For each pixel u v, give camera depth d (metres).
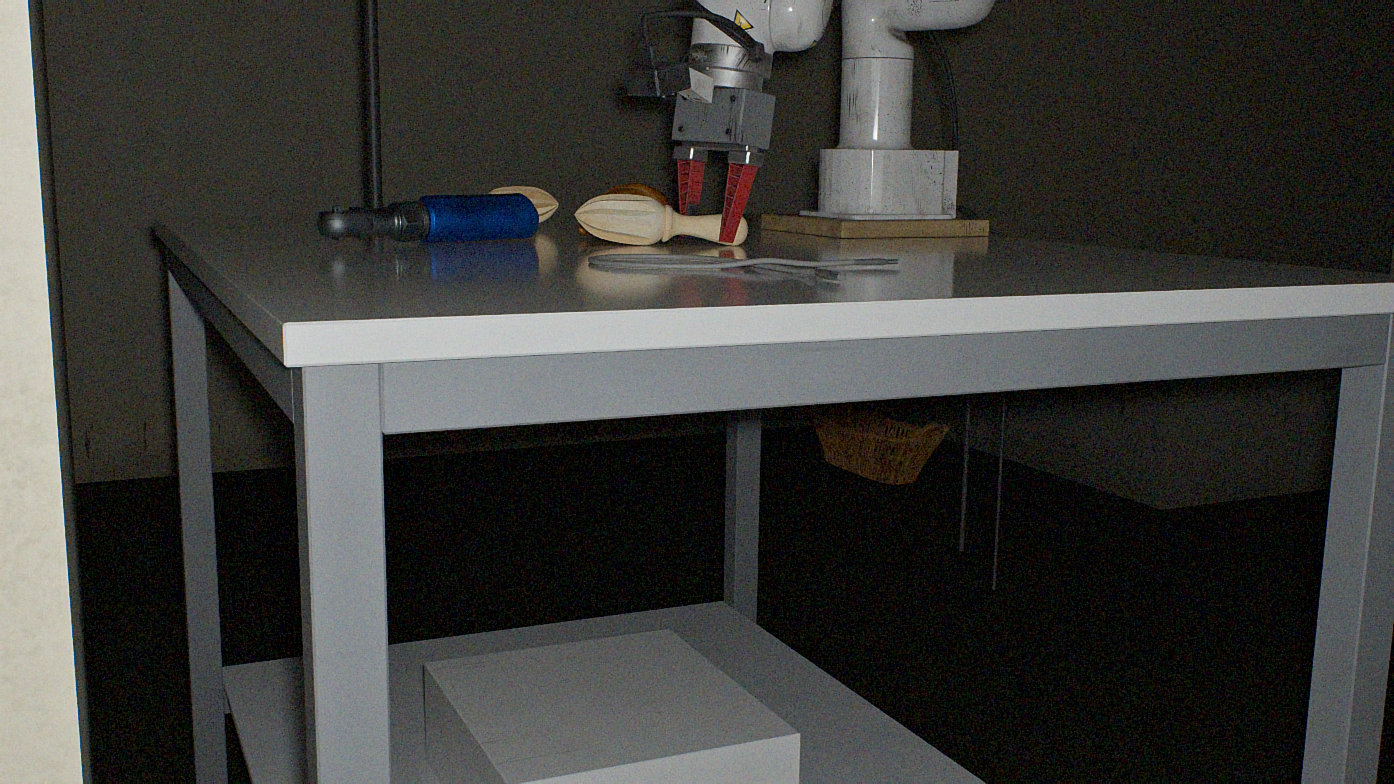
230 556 3.112
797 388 0.814
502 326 0.723
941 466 4.118
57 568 0.559
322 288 0.845
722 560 3.131
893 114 1.498
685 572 3.037
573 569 3.049
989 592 2.925
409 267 1.007
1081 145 5.008
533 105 4.129
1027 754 2.130
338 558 0.718
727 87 1.246
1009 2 4.775
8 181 0.528
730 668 1.843
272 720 1.655
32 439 0.547
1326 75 5.455
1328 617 1.079
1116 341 0.908
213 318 1.143
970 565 3.118
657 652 1.570
